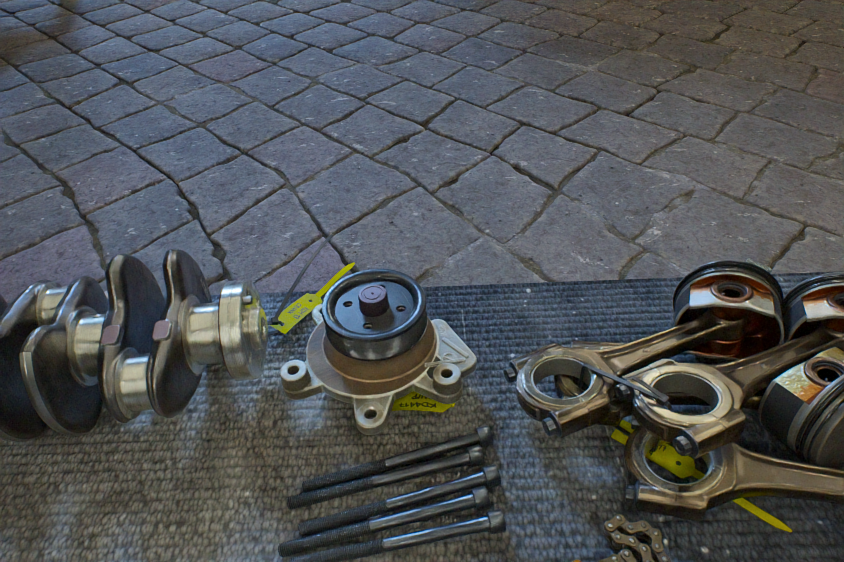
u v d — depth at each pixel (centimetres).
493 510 38.5
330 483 41.3
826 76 86.0
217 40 113.4
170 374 41.5
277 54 105.2
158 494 42.2
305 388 44.4
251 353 44.6
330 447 44.2
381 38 108.0
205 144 81.9
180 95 94.9
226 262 62.4
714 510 38.9
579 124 79.9
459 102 86.9
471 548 38.1
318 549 38.6
